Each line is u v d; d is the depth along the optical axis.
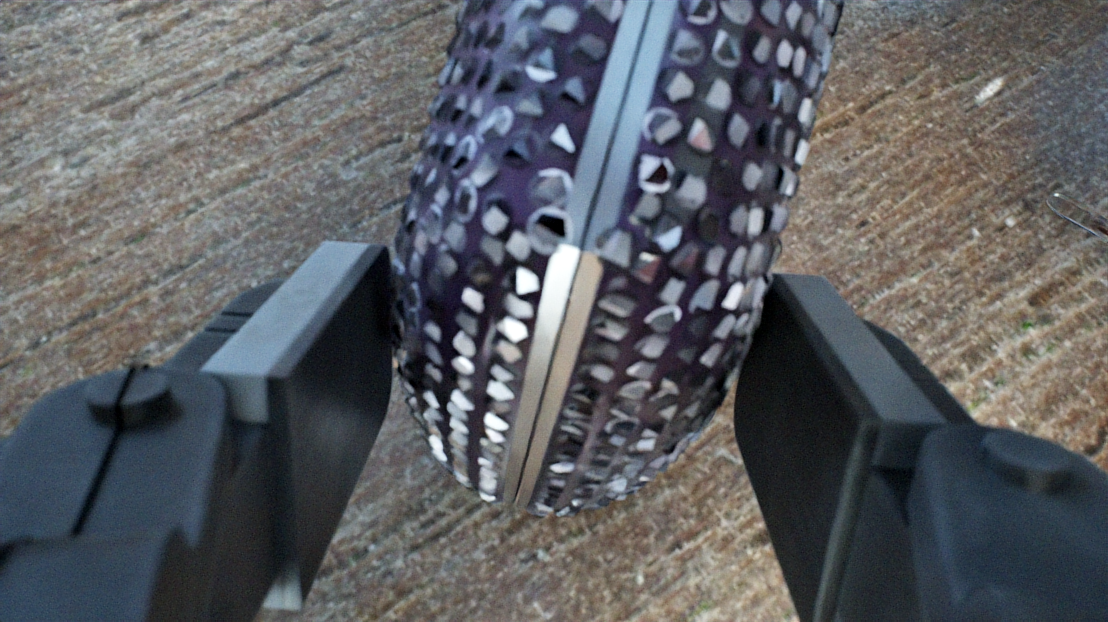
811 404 0.073
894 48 0.198
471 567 0.151
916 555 0.051
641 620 0.150
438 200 0.063
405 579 0.150
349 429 0.082
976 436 0.058
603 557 0.154
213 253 0.168
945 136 0.191
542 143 0.057
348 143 0.179
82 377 0.158
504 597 0.150
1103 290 0.180
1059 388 0.172
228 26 0.187
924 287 0.177
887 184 0.185
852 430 0.063
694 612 0.151
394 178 0.177
